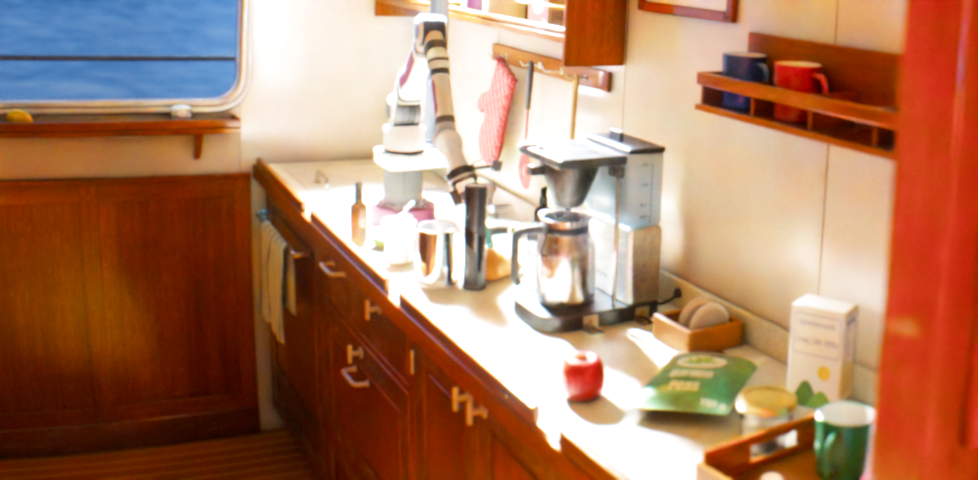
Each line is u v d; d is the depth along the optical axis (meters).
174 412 2.866
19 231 2.569
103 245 2.731
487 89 2.871
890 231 0.916
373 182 2.953
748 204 1.946
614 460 1.417
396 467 2.126
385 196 2.533
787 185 1.860
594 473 1.350
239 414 2.998
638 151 1.981
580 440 1.402
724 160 2.007
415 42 2.404
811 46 1.797
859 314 1.709
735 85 1.777
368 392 2.263
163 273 2.850
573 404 1.595
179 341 2.882
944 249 0.866
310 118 3.134
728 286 1.990
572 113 2.384
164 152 2.849
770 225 1.895
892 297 0.911
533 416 1.500
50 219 2.629
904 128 0.906
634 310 1.996
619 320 1.975
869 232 1.696
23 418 2.556
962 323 0.885
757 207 1.925
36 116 2.602
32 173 2.597
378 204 2.525
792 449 1.454
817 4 1.809
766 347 1.871
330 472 2.558
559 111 2.534
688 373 1.622
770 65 1.882
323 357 2.554
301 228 2.544
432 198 2.832
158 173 2.839
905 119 0.905
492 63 2.847
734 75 1.824
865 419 1.423
